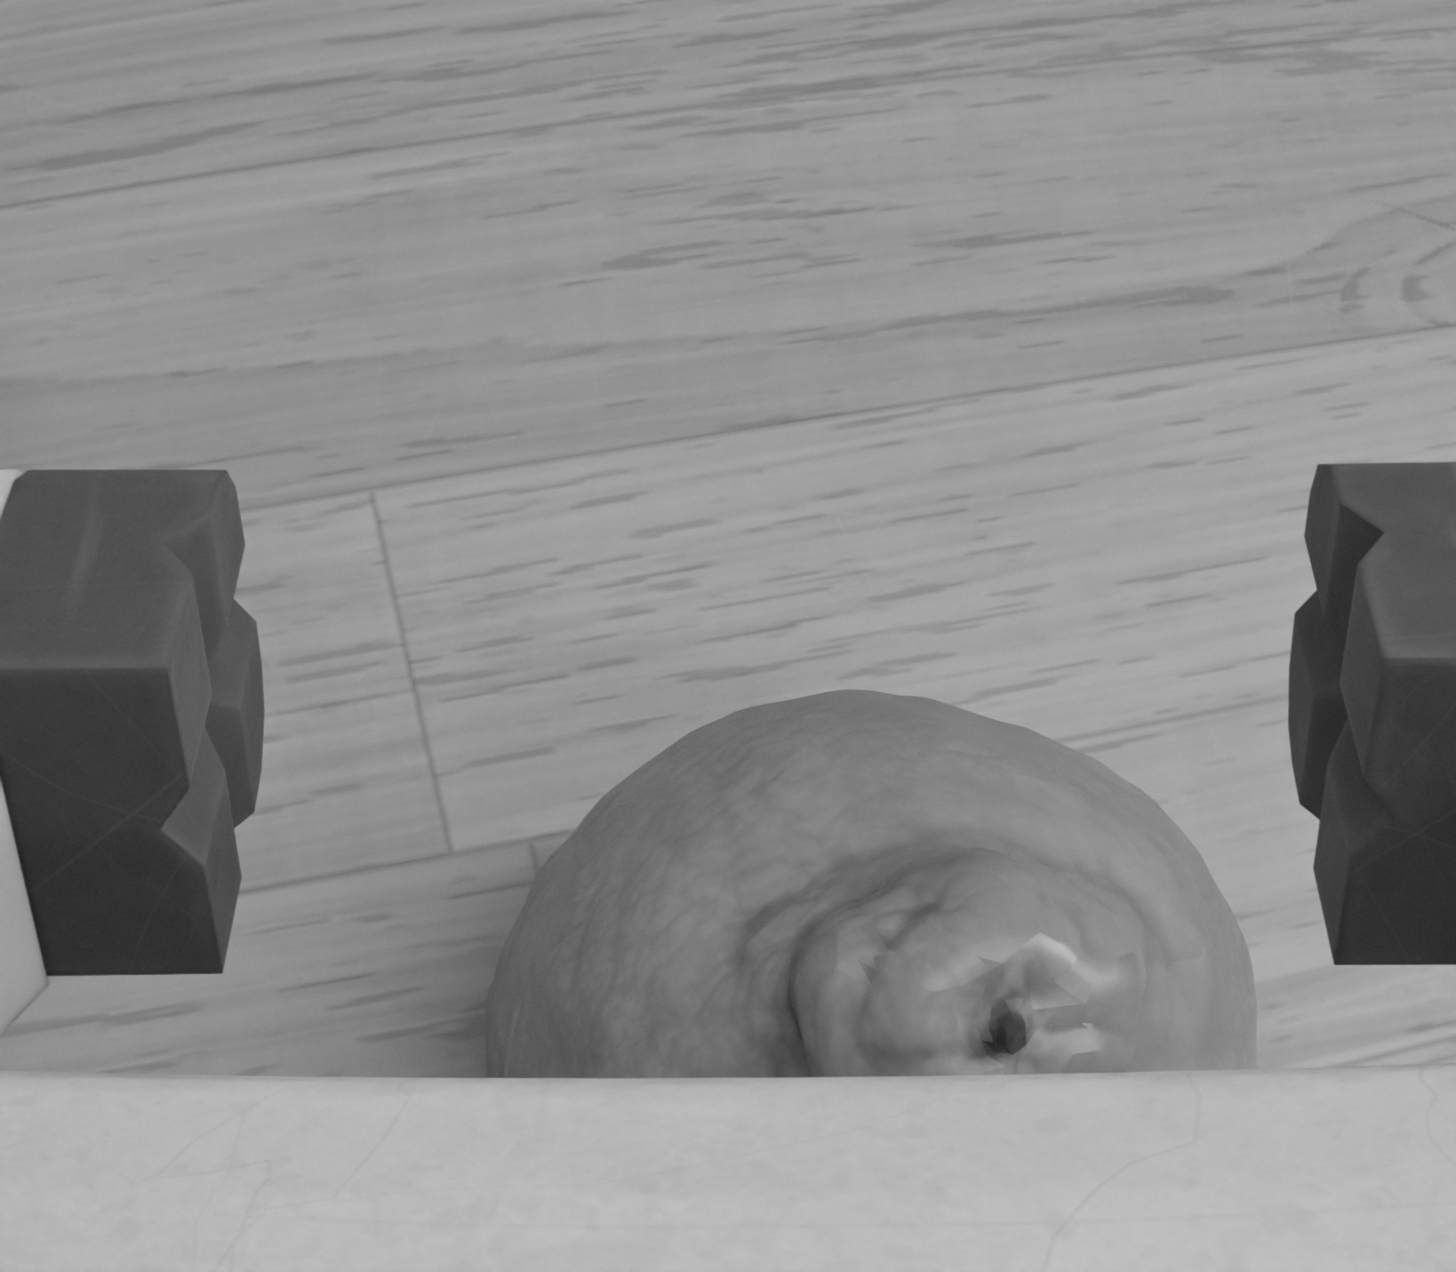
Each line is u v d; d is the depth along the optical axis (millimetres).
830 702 260
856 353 329
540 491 317
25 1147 85
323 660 305
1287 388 338
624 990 240
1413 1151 84
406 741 304
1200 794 317
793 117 340
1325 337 341
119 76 327
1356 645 123
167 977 290
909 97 344
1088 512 327
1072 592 323
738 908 237
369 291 322
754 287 330
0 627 120
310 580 308
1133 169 345
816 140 339
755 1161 84
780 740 252
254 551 308
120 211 321
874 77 344
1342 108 354
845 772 245
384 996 293
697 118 338
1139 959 227
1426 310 345
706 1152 85
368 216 326
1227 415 335
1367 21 360
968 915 221
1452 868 124
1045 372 333
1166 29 354
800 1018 224
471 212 328
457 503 314
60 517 126
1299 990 310
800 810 242
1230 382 337
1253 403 336
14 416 309
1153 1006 236
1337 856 127
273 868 296
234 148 326
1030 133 345
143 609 121
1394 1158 84
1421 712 119
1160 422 333
